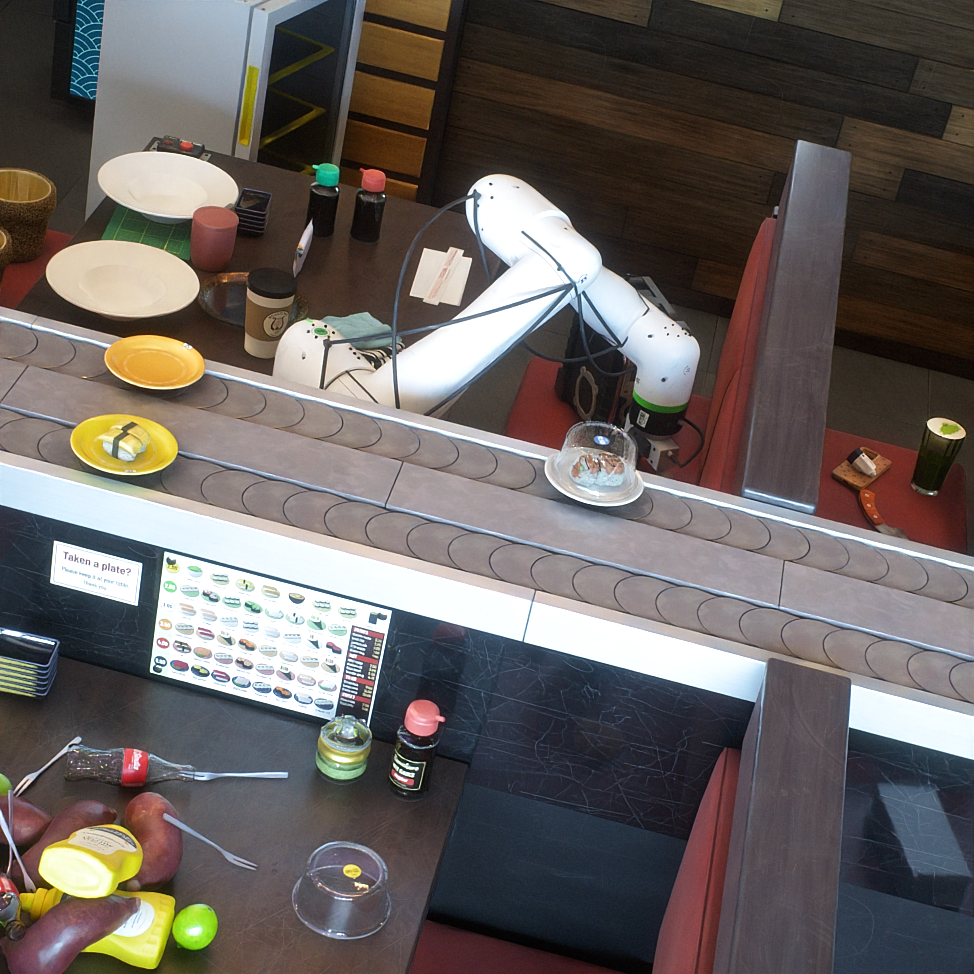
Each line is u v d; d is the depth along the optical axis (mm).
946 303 5896
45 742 3002
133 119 5314
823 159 4355
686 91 5710
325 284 4229
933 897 3124
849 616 3065
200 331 3993
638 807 3133
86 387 3185
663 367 3829
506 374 5552
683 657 2955
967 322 5914
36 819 2802
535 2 5654
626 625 2947
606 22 5648
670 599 3024
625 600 3002
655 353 3830
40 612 3140
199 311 4052
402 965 2782
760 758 2739
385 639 3043
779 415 3467
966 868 3085
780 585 3097
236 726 3105
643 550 3105
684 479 4419
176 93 5220
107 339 3307
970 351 5959
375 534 3020
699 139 5774
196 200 4357
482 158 5915
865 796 3050
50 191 4606
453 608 2981
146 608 3101
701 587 3059
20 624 3158
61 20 6081
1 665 3029
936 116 5624
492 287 3474
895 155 5696
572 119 5808
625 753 3086
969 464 5616
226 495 3031
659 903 3225
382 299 4222
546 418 4515
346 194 4568
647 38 5651
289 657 3090
